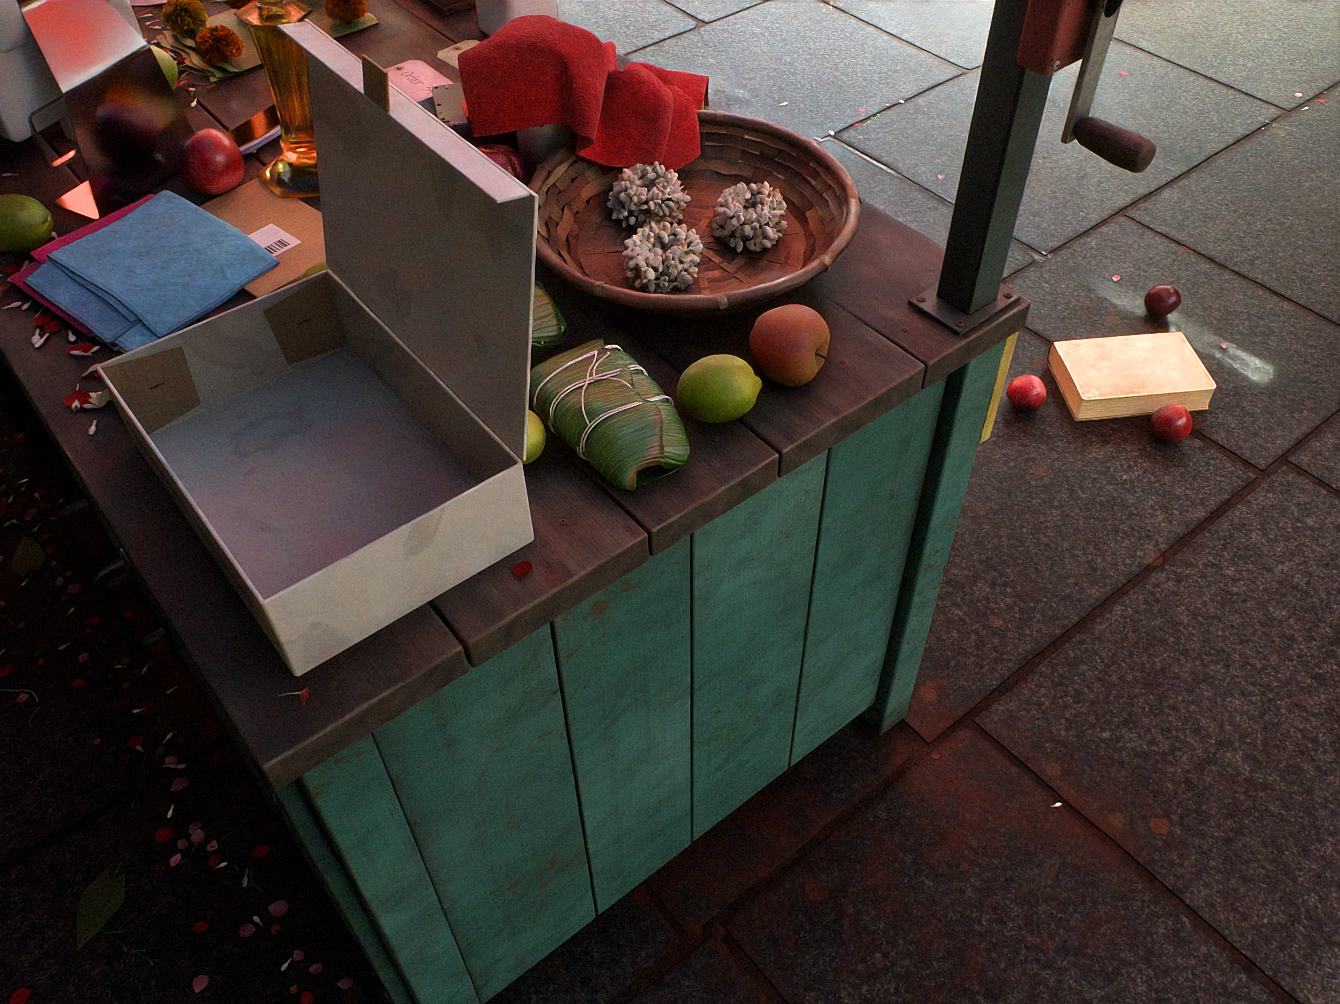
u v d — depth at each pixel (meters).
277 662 0.789
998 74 0.882
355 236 0.887
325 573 0.737
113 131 1.127
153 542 0.865
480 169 0.680
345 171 0.858
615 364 0.919
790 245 1.107
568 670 0.951
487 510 0.805
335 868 0.939
